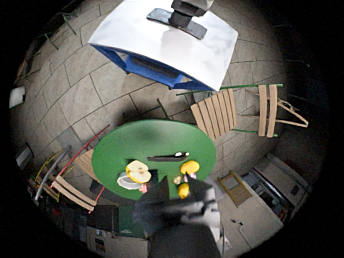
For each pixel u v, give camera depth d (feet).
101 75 2.454
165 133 1.037
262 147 6.842
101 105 2.789
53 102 2.086
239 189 4.454
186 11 0.363
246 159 6.434
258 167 7.487
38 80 1.285
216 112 2.058
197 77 0.917
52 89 1.893
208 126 2.136
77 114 2.621
